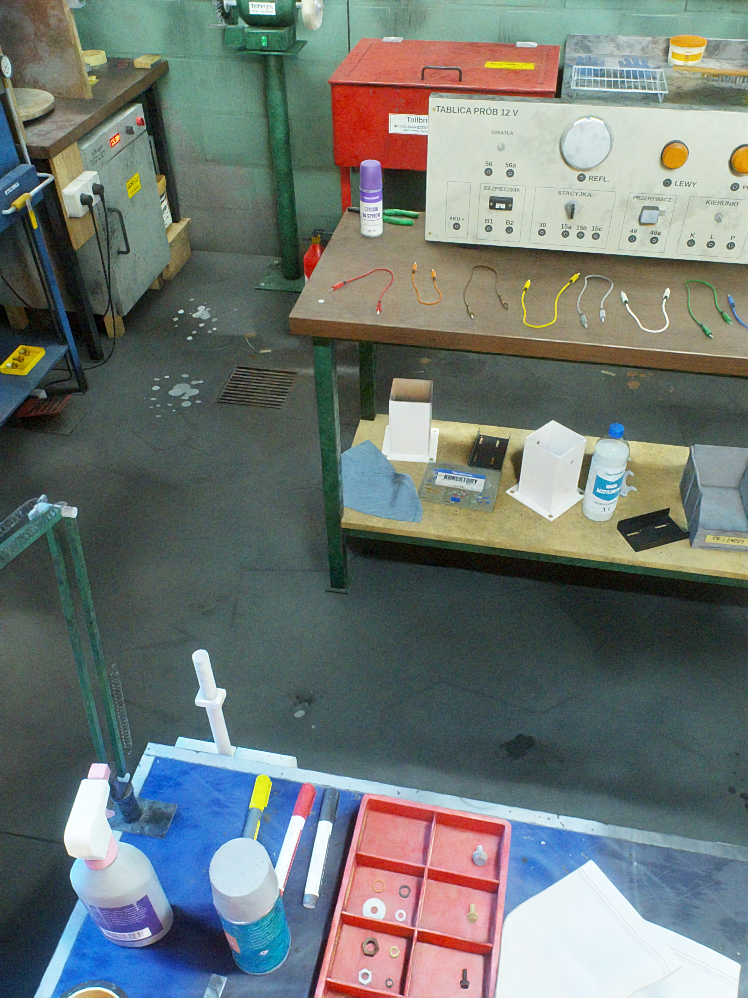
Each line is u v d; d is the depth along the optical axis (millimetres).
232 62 3175
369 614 2156
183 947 891
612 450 1915
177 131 3400
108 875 790
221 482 2555
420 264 1770
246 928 782
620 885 934
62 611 2176
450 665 2032
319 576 2258
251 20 2835
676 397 2859
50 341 2806
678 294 1659
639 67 2766
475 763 1835
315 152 3347
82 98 2851
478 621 2134
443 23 2945
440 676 2009
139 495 2514
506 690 1976
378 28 2996
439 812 965
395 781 1805
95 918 847
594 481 1956
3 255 3021
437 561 2294
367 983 856
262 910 774
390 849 964
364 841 971
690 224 1693
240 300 3406
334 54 3084
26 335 3220
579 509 2069
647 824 1726
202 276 3567
